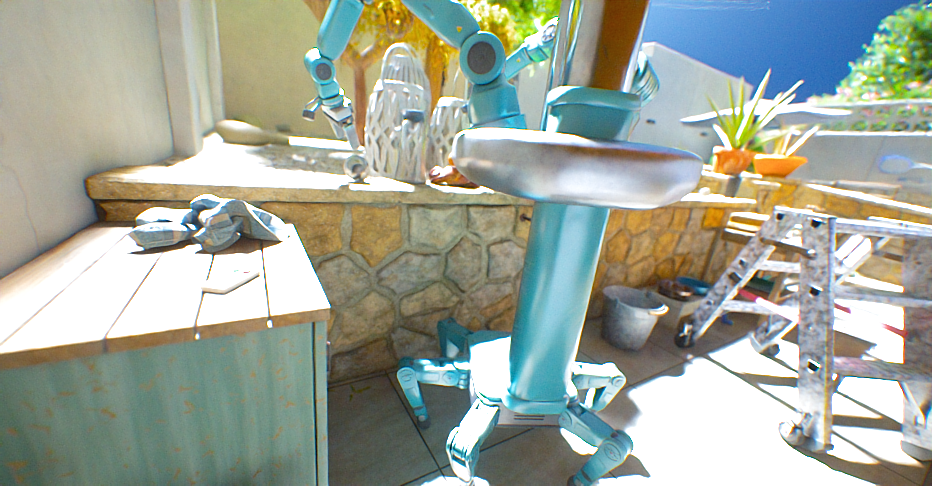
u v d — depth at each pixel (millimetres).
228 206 672
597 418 860
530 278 735
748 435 1193
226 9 4488
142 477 442
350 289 1135
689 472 1020
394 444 1007
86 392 385
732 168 2732
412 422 1094
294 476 559
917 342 1180
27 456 376
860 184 7672
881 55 7947
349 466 924
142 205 803
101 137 840
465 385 1001
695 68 9881
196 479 479
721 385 1465
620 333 1639
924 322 1172
